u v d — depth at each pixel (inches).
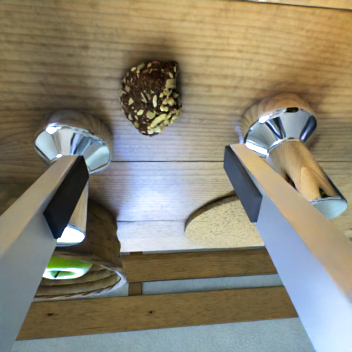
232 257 36.31
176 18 4.85
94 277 13.45
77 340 29.54
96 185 9.58
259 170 2.69
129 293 32.77
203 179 9.80
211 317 31.18
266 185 2.40
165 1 4.60
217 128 7.48
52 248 2.42
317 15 5.01
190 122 7.19
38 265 2.14
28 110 6.41
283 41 5.40
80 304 30.70
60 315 29.78
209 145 8.11
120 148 7.90
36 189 2.52
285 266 2.01
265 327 32.28
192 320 30.77
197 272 34.48
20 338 28.04
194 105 6.68
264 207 2.36
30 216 2.10
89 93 6.12
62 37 4.99
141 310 30.92
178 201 11.17
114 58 5.43
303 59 5.79
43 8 4.54
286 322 32.88
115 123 7.00
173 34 5.10
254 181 2.58
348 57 5.84
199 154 8.46
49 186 2.56
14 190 8.76
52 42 5.05
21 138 7.21
